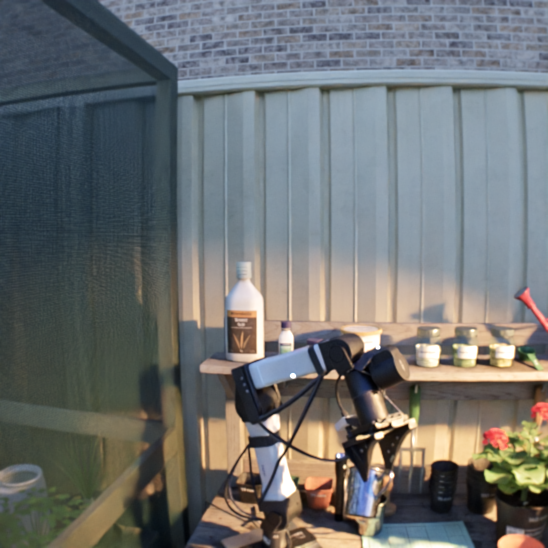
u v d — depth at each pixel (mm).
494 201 1320
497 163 1309
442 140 1323
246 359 1254
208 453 1535
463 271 1358
